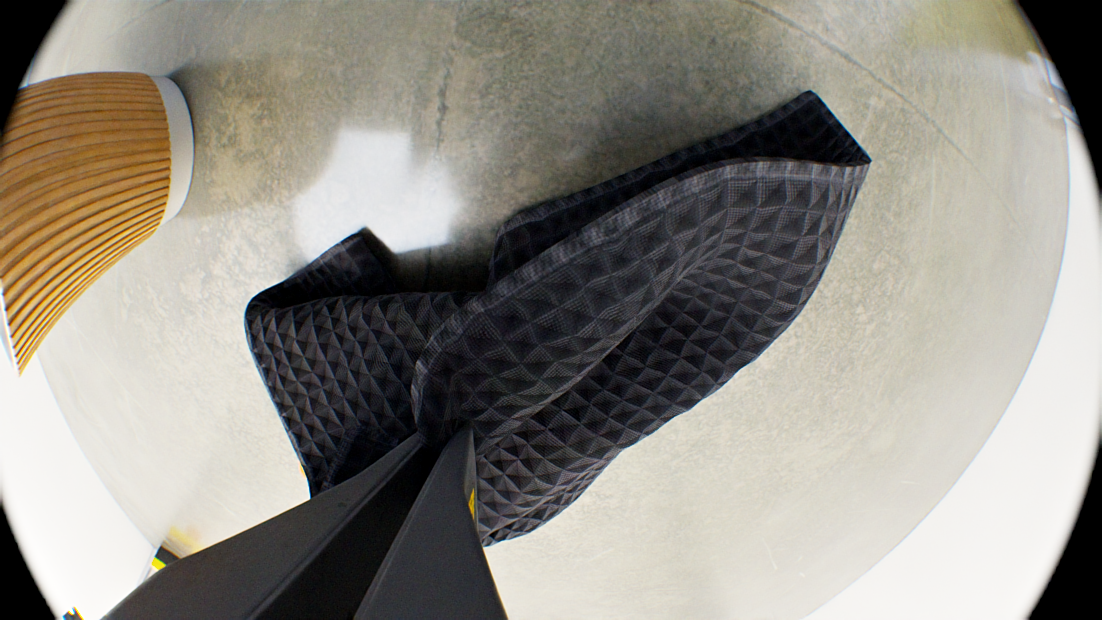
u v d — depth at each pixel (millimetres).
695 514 205
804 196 62
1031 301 126
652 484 188
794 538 233
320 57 96
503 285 72
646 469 182
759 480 191
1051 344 122
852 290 132
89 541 223
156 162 84
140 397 179
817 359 149
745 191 63
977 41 59
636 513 202
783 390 158
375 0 88
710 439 172
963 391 165
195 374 163
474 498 76
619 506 198
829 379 155
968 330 141
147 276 133
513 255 116
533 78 102
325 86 101
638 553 228
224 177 113
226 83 95
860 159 72
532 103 106
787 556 250
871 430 175
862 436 177
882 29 79
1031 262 112
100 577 211
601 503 196
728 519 210
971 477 212
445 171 116
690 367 100
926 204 110
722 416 165
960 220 111
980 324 138
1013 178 90
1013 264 116
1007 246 111
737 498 198
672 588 264
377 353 104
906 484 214
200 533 287
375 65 99
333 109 105
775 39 90
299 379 105
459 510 52
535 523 135
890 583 270
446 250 129
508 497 107
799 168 59
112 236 73
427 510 51
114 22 58
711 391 101
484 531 109
